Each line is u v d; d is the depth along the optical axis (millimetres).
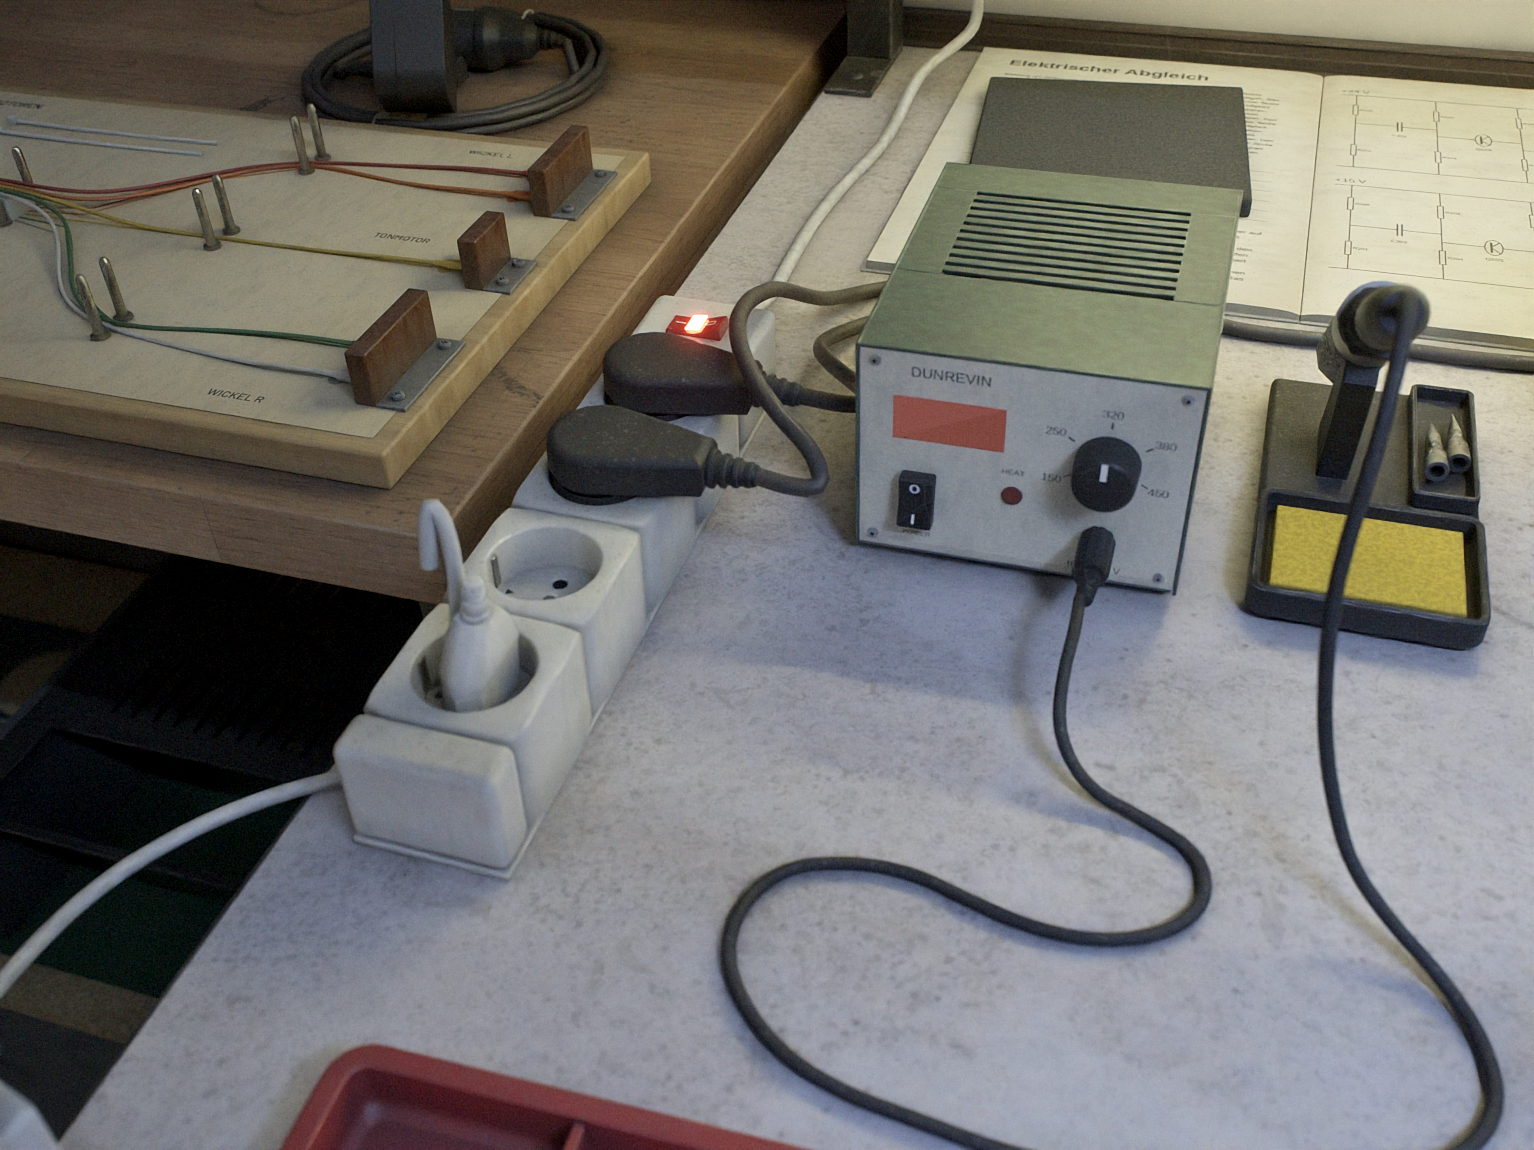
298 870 471
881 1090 405
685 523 572
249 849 1336
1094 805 479
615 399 580
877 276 750
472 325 691
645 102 931
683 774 496
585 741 507
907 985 430
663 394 571
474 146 845
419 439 640
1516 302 696
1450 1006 418
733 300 737
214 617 1328
